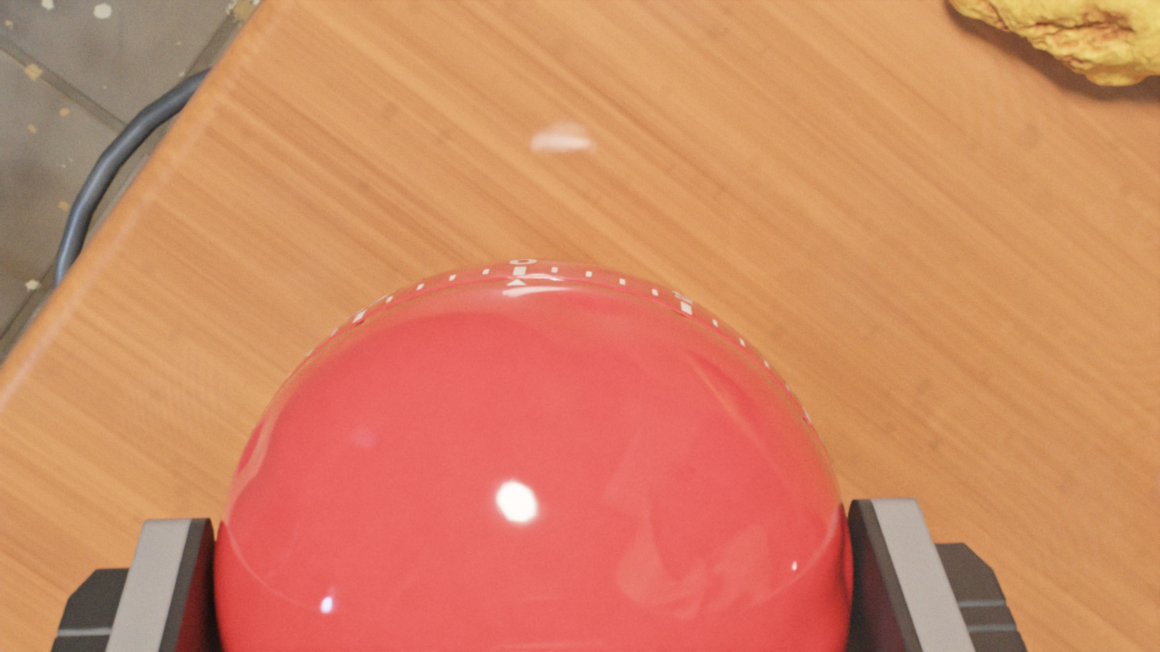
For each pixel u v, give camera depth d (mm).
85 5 1139
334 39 203
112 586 184
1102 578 225
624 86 204
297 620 172
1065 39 189
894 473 221
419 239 212
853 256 210
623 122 205
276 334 217
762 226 209
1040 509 222
